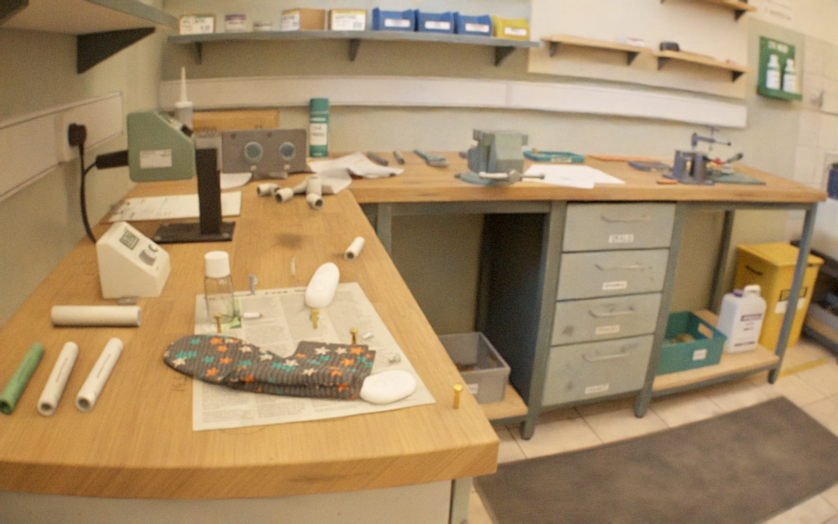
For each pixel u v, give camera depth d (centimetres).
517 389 207.7
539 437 196.1
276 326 71.7
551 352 184.5
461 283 235.7
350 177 160.5
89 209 109.5
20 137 65.5
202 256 95.8
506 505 161.9
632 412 210.2
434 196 156.3
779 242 276.8
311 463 47.4
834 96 259.1
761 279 246.6
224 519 48.6
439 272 231.9
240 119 166.6
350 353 64.1
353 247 97.2
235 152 104.0
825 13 242.9
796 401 209.3
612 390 196.6
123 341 64.7
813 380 224.9
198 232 106.2
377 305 79.8
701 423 199.5
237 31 172.4
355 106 204.7
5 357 57.0
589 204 171.7
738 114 241.0
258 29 174.5
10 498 42.6
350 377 56.4
